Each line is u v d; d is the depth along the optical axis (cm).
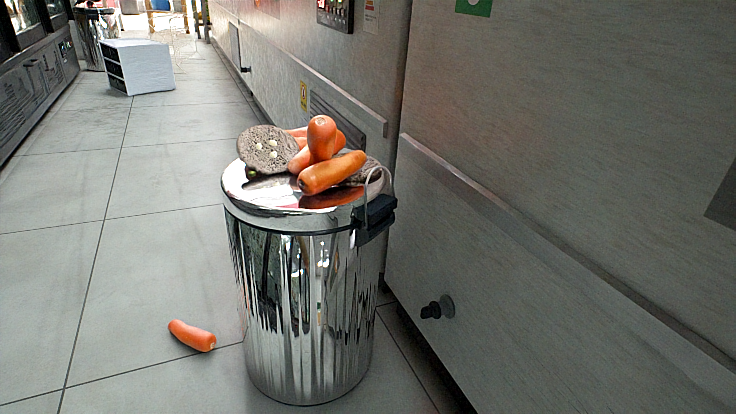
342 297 60.0
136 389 71.4
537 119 41.7
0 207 120.5
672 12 29.0
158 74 236.9
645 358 34.8
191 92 244.7
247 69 207.3
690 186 29.6
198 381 73.5
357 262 58.6
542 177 42.2
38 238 108.3
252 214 52.1
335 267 56.5
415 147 63.9
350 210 52.9
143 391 71.2
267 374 67.9
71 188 133.1
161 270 99.8
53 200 125.8
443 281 63.7
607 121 34.7
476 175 52.2
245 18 199.8
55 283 93.6
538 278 44.9
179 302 90.6
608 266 36.7
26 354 76.4
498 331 52.9
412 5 60.1
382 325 88.1
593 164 36.6
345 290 59.7
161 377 73.8
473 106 50.7
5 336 79.8
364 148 84.6
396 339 84.9
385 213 55.6
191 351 79.2
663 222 31.7
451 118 55.3
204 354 78.8
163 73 238.8
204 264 102.8
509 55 43.9
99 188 134.2
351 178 58.5
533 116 42.1
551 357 44.9
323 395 69.5
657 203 31.9
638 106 32.1
